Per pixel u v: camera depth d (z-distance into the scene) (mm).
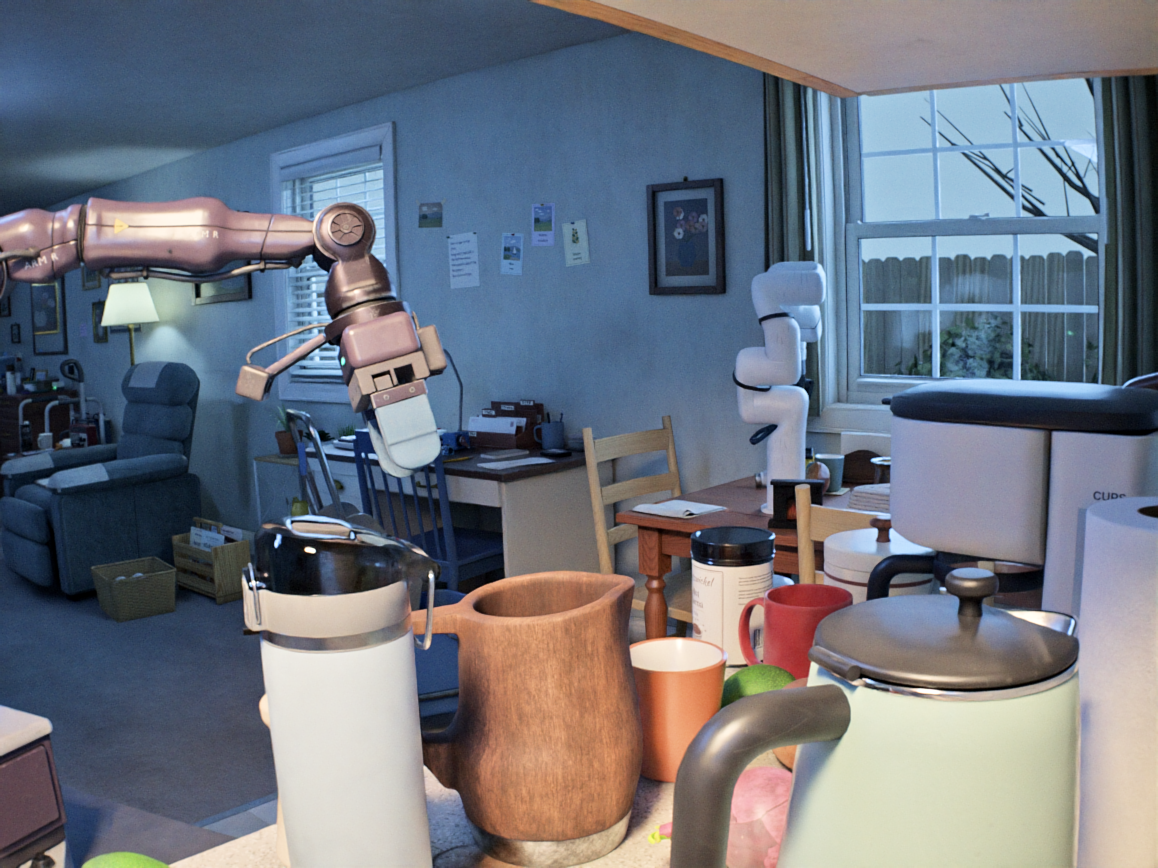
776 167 2999
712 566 1008
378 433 822
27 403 6571
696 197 3362
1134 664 498
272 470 5242
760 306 2396
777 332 2402
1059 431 665
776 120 2980
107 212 721
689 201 3382
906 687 385
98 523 4479
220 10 2847
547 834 634
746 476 3394
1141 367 2370
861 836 396
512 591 711
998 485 700
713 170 3313
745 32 458
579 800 629
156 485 4705
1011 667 379
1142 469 628
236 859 650
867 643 413
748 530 1056
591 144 3623
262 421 5247
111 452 5214
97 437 5909
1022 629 412
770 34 461
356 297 769
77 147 4803
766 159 3082
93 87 3601
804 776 431
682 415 3529
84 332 6687
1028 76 525
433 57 3692
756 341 3301
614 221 3605
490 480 3320
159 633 4069
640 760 675
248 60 3496
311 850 506
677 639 818
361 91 4207
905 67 521
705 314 3413
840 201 3101
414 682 527
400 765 513
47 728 857
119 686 3441
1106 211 2402
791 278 2394
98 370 6592
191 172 5471
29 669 3582
